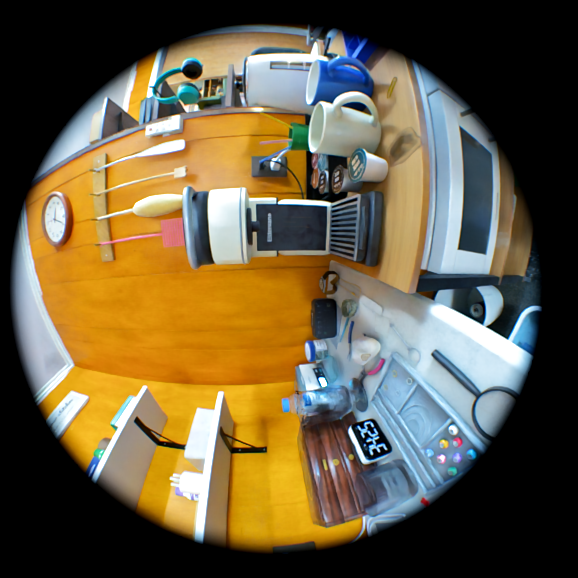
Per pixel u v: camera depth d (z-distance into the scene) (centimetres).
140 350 62.7
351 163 19.8
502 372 7.6
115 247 47.0
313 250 31.9
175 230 48.7
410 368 20.9
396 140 14.5
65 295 49.1
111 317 55.8
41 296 46.4
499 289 36.7
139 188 41.9
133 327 58.5
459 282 18.4
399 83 9.8
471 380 11.1
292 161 45.0
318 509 17.2
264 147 42.7
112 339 59.5
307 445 29.8
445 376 14.9
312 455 27.3
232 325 62.2
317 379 56.0
